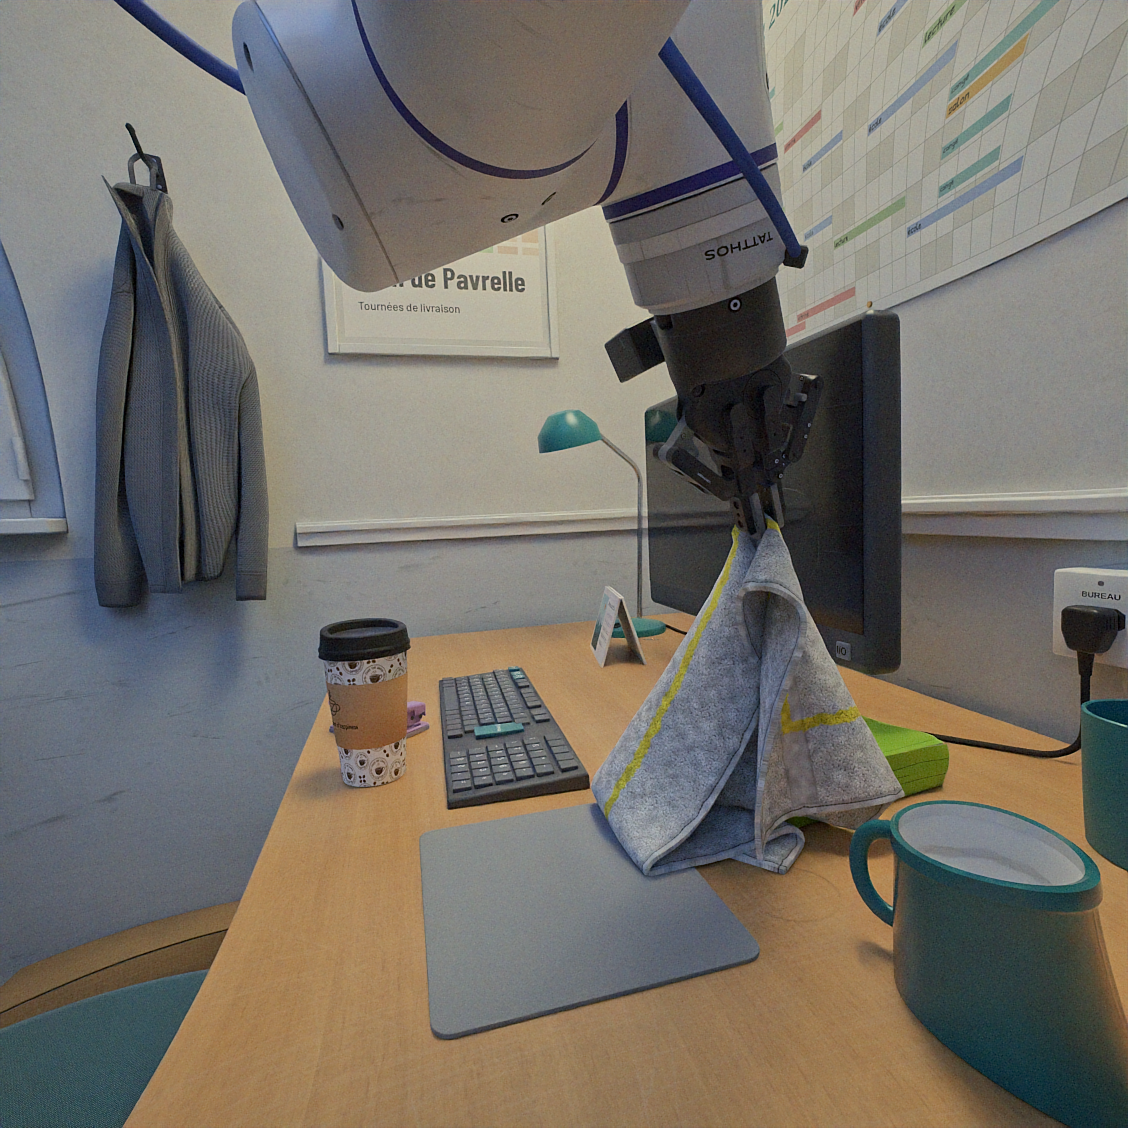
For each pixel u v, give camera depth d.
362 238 0.257
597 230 1.473
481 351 1.407
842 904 0.408
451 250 0.290
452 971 0.360
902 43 0.833
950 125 0.763
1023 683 0.711
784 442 0.460
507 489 1.463
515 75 0.190
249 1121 0.292
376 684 0.611
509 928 0.397
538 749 0.655
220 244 1.272
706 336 0.368
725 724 0.465
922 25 0.810
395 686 0.625
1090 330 0.627
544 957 0.369
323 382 1.343
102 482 1.181
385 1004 0.341
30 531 1.176
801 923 0.392
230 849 1.363
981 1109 0.288
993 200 0.712
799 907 0.408
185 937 1.243
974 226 0.732
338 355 1.347
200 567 1.249
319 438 1.350
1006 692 0.733
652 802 0.479
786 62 1.047
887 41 0.855
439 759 0.687
